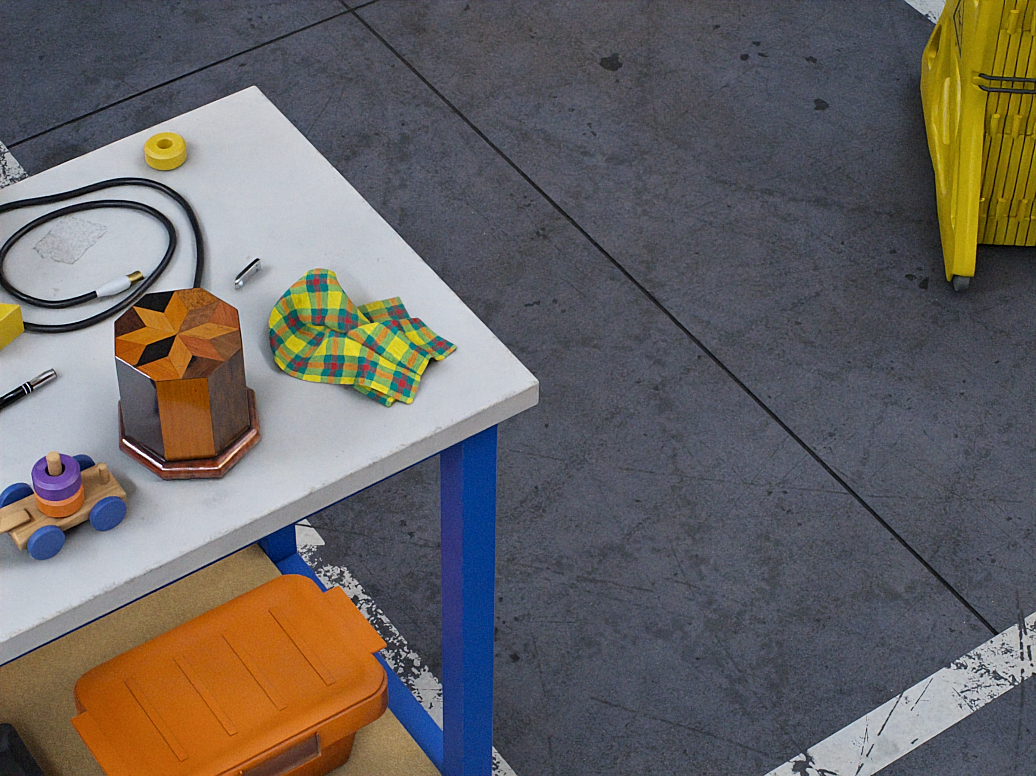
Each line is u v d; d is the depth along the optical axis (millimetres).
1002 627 3085
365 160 3718
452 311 2246
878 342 3453
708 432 3322
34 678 2727
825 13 4008
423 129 3773
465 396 2169
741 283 3535
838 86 3869
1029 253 3594
